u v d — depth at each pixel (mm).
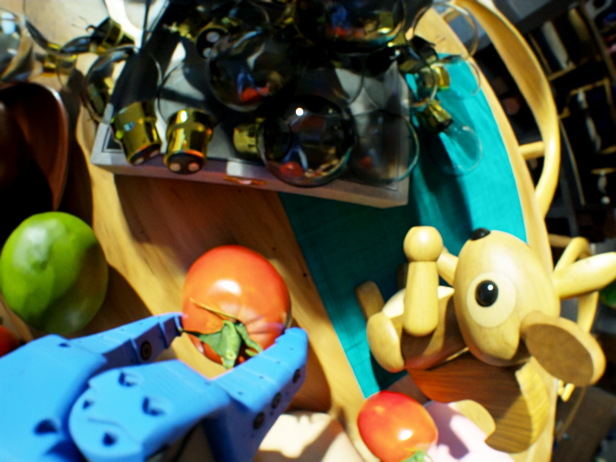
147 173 134
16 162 79
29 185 105
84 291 89
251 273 102
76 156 126
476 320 77
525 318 62
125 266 141
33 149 106
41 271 69
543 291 62
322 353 179
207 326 89
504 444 73
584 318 544
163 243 149
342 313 181
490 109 231
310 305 175
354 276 182
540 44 716
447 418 183
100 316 134
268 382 61
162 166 120
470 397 101
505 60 421
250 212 164
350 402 186
